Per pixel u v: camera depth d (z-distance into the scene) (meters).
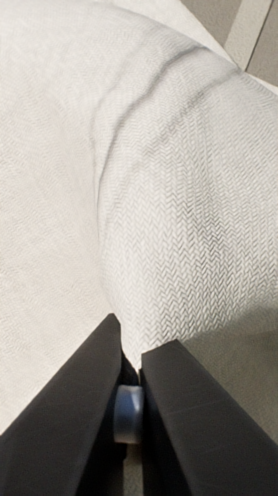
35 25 0.148
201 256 0.120
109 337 0.117
